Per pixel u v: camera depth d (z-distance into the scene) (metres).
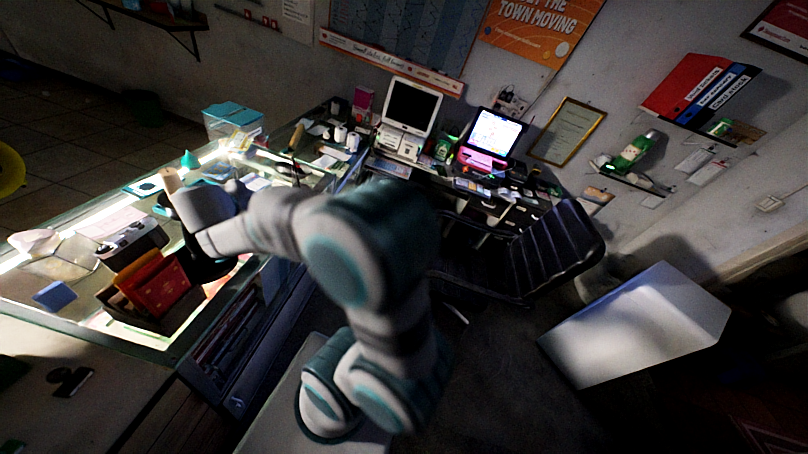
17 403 0.430
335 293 0.200
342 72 1.987
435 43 1.742
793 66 1.478
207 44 2.055
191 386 0.617
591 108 1.796
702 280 1.801
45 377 0.421
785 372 2.378
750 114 1.655
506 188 1.899
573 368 1.682
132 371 0.500
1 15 2.247
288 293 1.120
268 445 0.476
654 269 1.448
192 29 1.853
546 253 1.288
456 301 1.407
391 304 0.188
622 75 1.658
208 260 0.676
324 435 0.484
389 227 0.175
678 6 1.418
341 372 0.348
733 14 1.396
